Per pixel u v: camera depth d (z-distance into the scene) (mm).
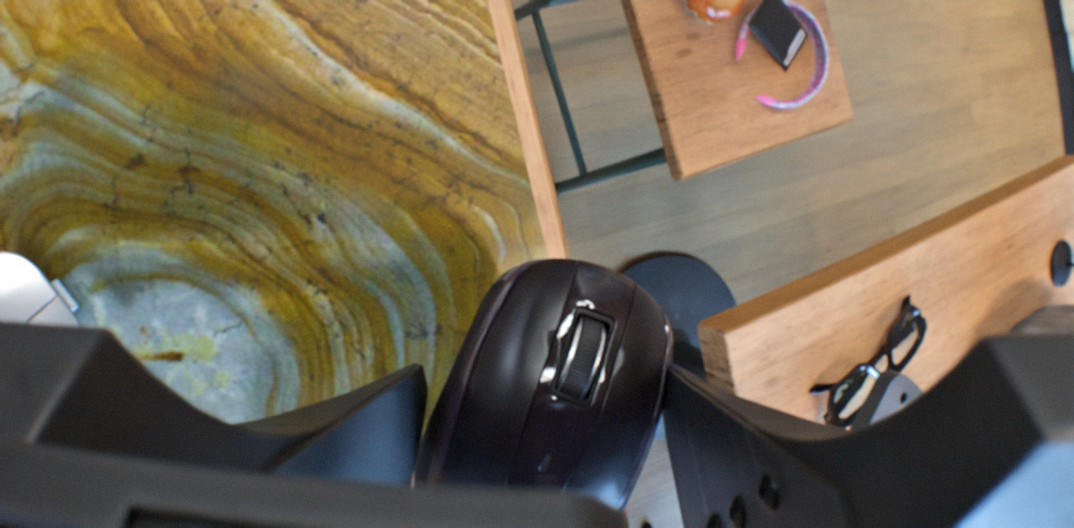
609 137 1192
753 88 760
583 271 147
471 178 204
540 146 213
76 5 155
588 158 1182
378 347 199
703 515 116
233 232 180
